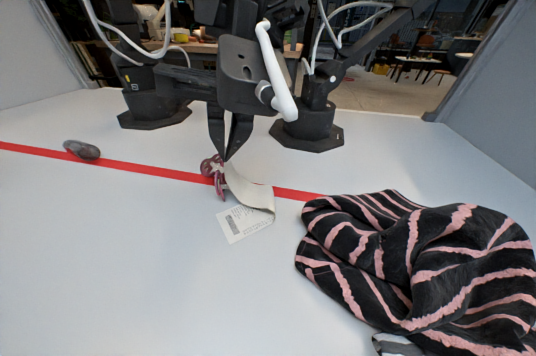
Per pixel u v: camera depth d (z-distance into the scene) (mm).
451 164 400
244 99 111
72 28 5570
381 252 184
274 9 245
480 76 481
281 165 380
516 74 400
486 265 183
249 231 255
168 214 275
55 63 668
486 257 184
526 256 169
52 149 402
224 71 98
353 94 3500
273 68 93
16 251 225
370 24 5724
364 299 172
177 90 175
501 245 182
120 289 196
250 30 171
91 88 754
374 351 164
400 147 453
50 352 158
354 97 3348
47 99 649
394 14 356
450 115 557
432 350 146
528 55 383
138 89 484
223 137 218
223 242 242
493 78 447
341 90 3702
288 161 392
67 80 709
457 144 473
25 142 422
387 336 160
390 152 433
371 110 2834
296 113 74
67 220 262
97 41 1341
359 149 439
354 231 202
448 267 170
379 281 192
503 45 435
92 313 180
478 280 182
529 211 300
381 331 171
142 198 298
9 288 194
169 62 1466
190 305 187
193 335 169
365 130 523
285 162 389
